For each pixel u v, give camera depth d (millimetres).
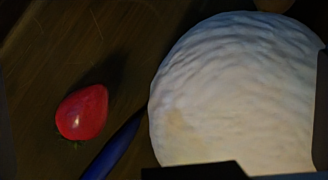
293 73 224
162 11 289
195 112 227
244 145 220
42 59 232
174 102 235
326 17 459
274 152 219
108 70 263
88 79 254
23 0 231
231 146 221
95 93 227
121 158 278
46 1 229
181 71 237
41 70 232
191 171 57
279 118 219
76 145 236
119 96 271
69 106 225
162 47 292
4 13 233
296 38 237
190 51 240
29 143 231
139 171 290
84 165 258
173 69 241
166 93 240
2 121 121
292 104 220
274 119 218
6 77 218
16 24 221
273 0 335
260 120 218
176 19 299
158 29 288
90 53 253
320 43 246
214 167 57
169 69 244
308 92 223
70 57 244
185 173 56
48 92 236
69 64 244
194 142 228
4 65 216
